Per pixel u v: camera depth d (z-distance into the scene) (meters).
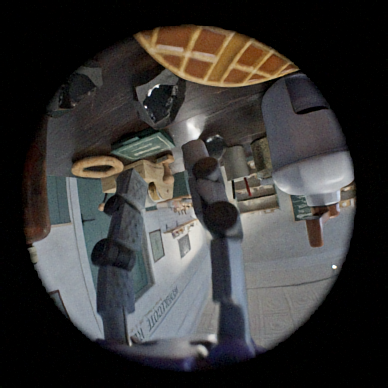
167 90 0.143
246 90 0.195
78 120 0.184
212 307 3.049
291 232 4.024
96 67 0.108
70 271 1.109
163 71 0.132
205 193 0.058
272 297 2.889
